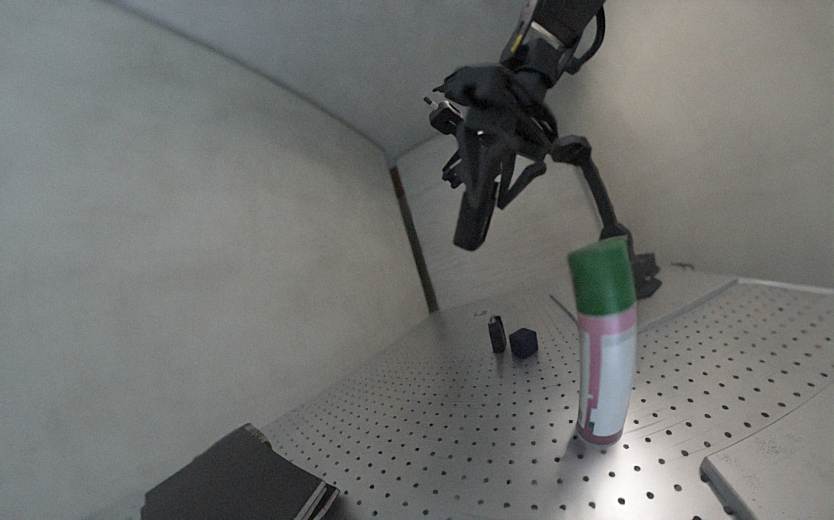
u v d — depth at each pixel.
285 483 0.064
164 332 0.119
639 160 0.335
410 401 0.275
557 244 1.034
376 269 0.918
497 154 0.105
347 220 0.818
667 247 0.310
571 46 0.052
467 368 0.341
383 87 0.784
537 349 0.293
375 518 0.061
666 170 0.222
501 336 0.355
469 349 0.430
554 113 0.789
